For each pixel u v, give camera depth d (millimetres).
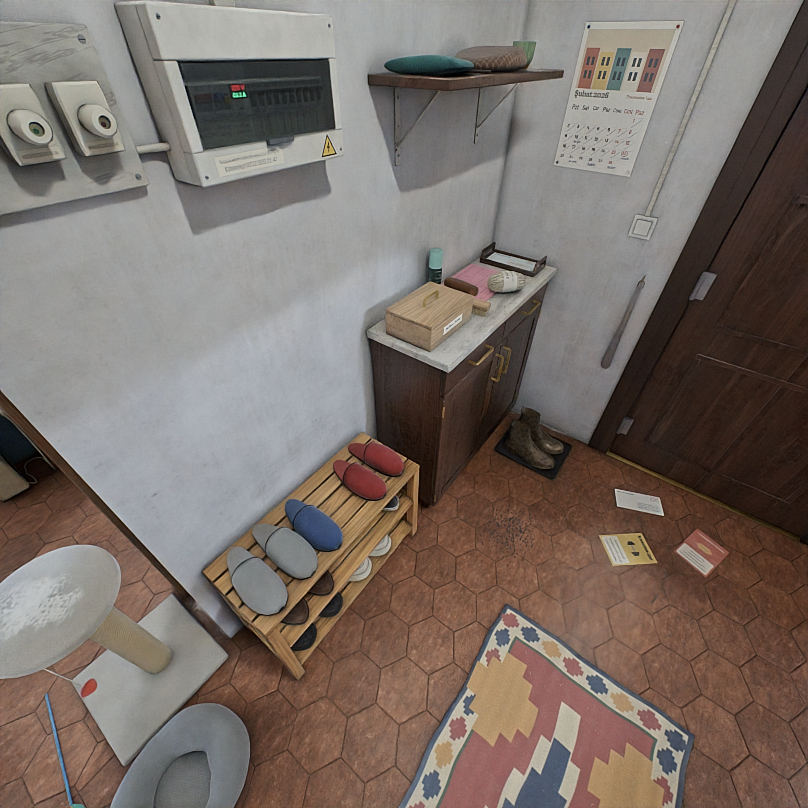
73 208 627
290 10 765
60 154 551
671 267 1558
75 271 662
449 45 1151
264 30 661
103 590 1013
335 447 1552
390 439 1730
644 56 1281
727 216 1367
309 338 1182
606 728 1321
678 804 1188
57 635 935
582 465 2160
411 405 1500
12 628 945
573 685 1408
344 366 1381
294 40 706
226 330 941
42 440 965
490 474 2105
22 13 508
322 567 1212
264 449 1223
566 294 1868
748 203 1330
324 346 1251
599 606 1615
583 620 1575
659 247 1545
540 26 1395
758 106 1187
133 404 834
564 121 1502
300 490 1419
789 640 1532
